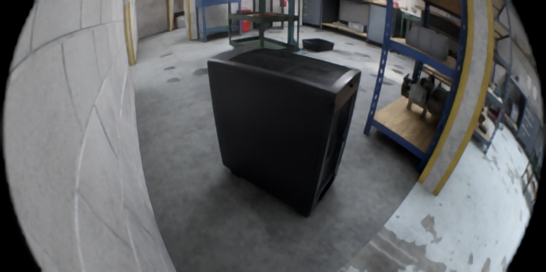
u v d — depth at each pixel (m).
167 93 1.608
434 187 0.759
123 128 0.731
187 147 1.067
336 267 0.570
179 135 1.149
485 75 0.386
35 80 0.076
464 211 0.622
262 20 1.689
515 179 0.554
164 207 0.751
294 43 2.463
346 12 4.207
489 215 0.503
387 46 0.849
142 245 0.373
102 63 0.511
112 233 0.249
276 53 0.674
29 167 0.054
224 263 0.586
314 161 0.573
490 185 0.681
